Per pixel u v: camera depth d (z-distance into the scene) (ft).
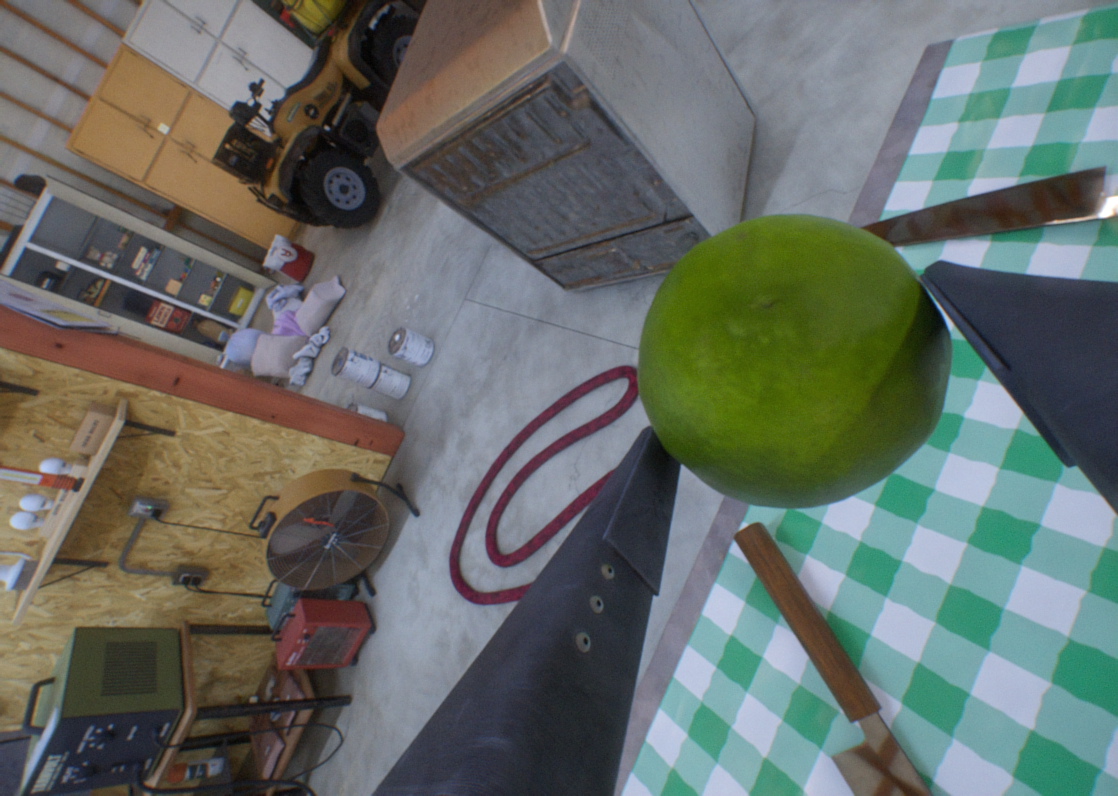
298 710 6.910
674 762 1.429
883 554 1.272
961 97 1.549
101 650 6.074
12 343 5.519
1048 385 0.182
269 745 6.964
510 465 6.623
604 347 6.225
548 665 0.268
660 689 1.530
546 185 4.834
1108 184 1.234
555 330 6.996
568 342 6.718
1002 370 0.209
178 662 6.419
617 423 5.653
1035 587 1.074
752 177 5.604
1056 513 1.093
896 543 1.263
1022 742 1.009
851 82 5.172
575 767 0.246
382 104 14.648
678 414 0.359
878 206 1.609
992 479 1.184
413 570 7.231
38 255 18.055
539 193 5.019
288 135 13.346
